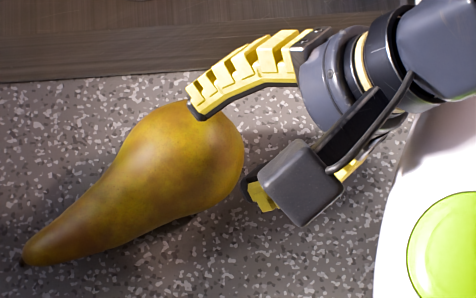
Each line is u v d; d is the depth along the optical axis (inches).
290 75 22.13
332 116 21.29
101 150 27.96
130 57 28.92
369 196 27.47
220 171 25.68
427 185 22.17
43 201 27.39
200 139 25.44
